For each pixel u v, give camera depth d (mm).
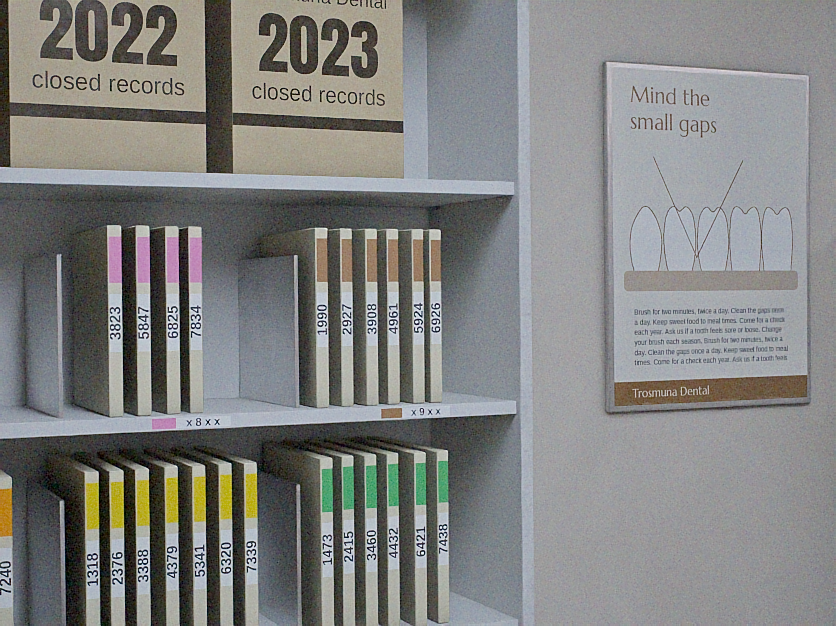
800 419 2529
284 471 1983
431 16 2185
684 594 2429
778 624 2512
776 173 2488
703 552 2445
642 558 2393
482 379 2045
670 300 2398
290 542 1884
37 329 1860
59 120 1706
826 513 2555
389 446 1993
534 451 2306
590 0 2345
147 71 1752
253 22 1804
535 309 2305
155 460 1848
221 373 2069
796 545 2527
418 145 2197
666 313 2395
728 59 2460
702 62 2438
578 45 2336
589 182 2346
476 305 2060
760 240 2475
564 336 2328
